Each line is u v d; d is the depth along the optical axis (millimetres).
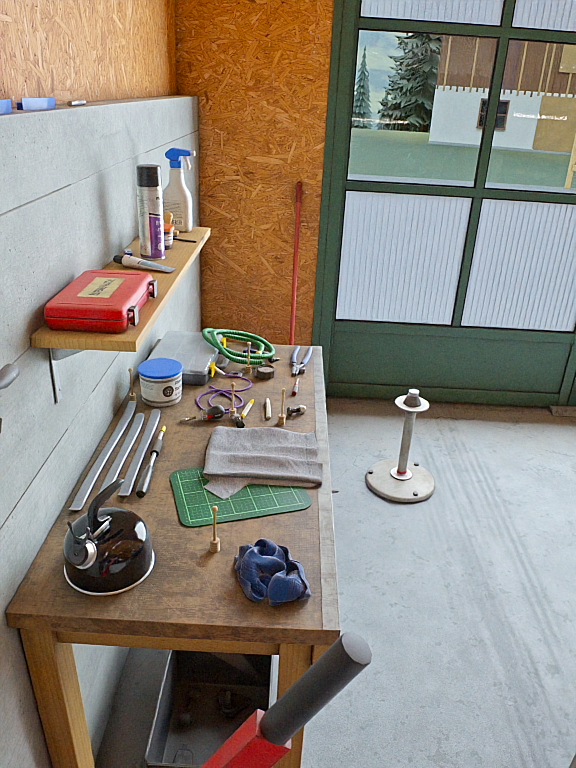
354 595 2285
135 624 1074
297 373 2001
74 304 1145
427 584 2352
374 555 2487
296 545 1268
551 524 2716
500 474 3060
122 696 1857
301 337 3328
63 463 1338
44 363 1207
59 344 1130
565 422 3583
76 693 1280
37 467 1196
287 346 2223
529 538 2623
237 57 2726
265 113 2830
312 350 2201
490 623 2188
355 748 1743
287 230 3071
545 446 3325
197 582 1161
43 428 1218
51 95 1395
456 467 3099
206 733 1757
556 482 3017
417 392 2736
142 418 1682
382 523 2673
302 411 1765
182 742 1728
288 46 2703
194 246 1784
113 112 1555
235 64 2739
